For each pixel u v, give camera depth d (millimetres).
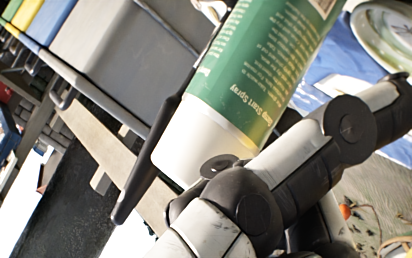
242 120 312
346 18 406
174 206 220
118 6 796
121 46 785
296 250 177
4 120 2484
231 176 167
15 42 1594
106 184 1622
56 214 2366
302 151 169
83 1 991
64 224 2358
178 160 318
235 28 316
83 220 2367
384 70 436
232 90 309
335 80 580
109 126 2330
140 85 821
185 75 853
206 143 314
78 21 947
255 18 309
